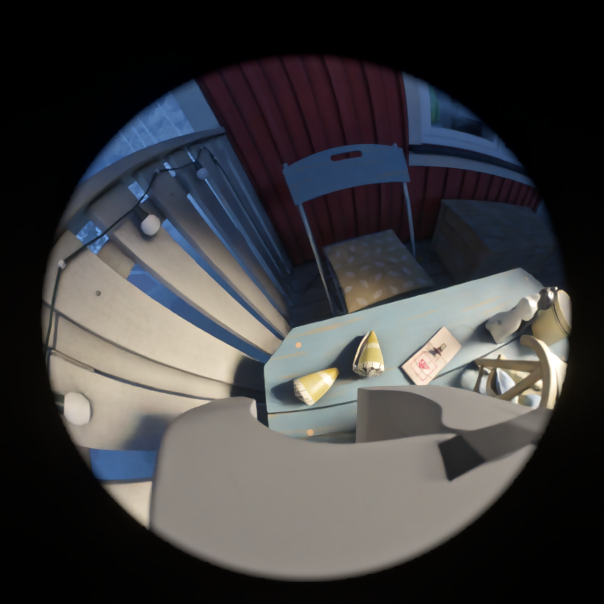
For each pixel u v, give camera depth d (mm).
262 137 550
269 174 739
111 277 147
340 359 261
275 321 779
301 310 1187
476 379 180
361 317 282
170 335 249
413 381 212
